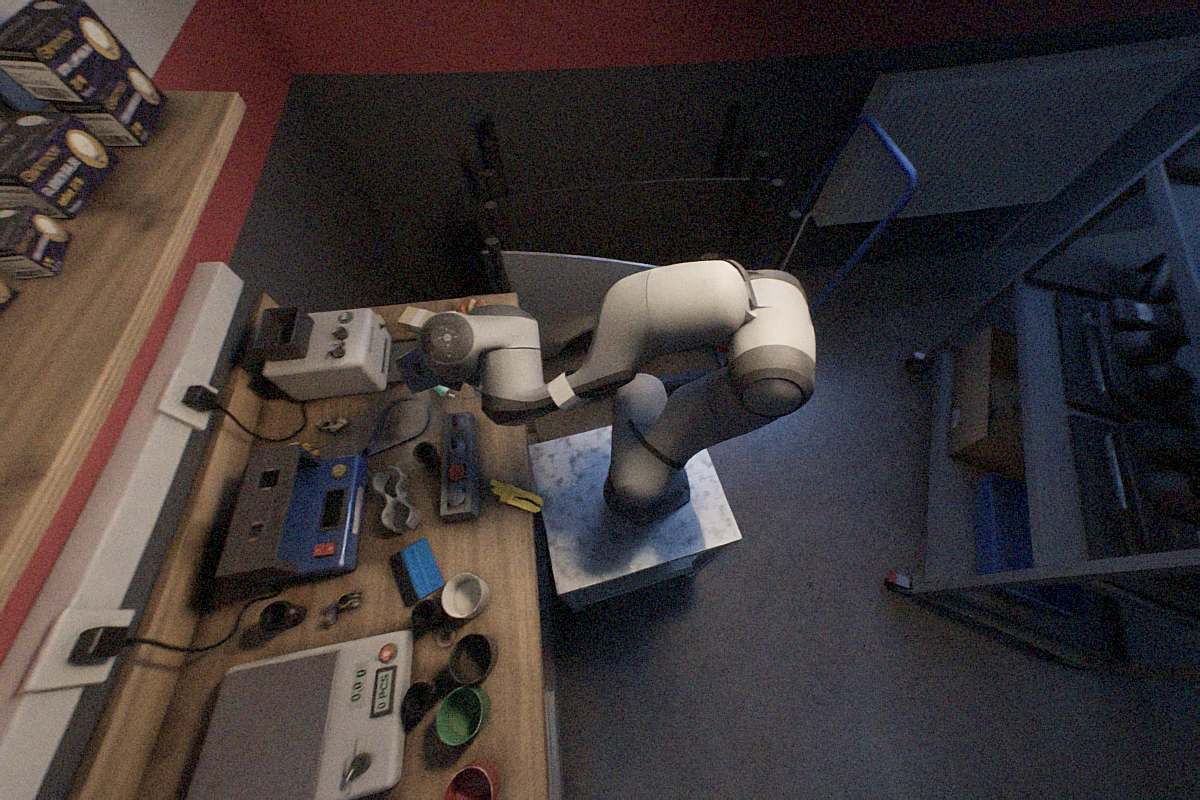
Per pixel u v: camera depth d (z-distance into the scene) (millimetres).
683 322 516
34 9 592
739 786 1383
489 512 884
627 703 1474
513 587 817
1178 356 1488
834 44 1529
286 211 1208
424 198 1758
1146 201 2537
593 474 1124
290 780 638
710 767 1402
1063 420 1356
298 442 928
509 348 642
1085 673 1577
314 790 634
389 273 1868
